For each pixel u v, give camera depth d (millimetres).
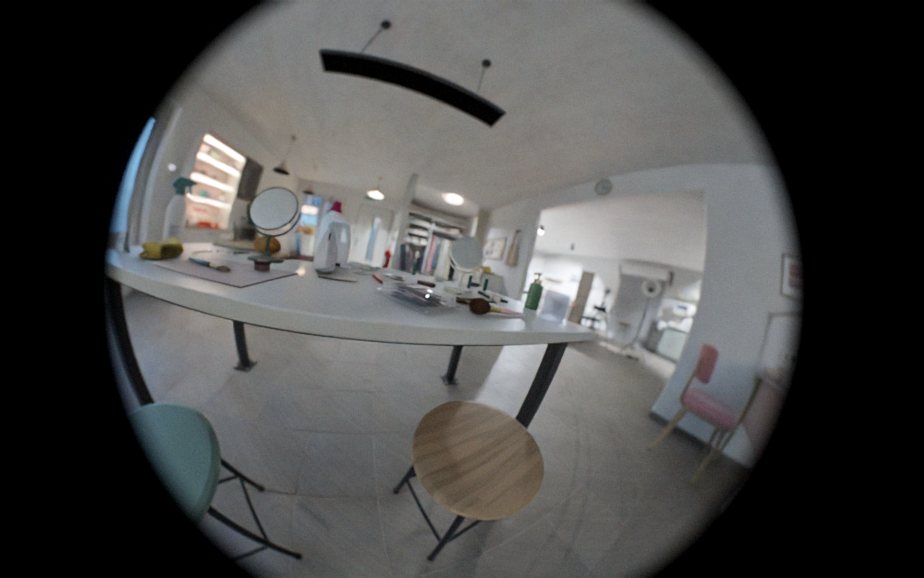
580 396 1227
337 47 507
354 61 451
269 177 2254
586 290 4004
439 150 2065
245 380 570
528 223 2845
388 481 451
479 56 672
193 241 835
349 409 739
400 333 230
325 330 191
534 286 635
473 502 195
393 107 1310
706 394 432
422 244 4637
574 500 391
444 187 3294
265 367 733
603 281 4811
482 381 1300
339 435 576
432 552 202
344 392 839
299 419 558
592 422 902
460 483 231
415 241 4592
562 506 375
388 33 478
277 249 513
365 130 1709
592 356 2282
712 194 519
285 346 998
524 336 328
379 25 398
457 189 3270
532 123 1237
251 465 251
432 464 264
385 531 262
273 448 368
